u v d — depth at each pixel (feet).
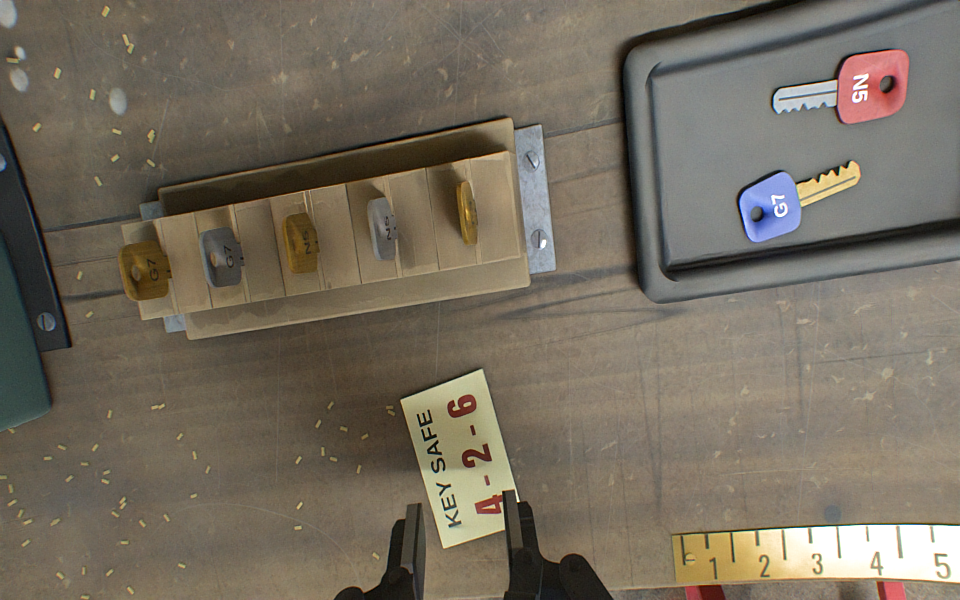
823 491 0.952
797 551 0.969
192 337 1.064
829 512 0.955
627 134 0.896
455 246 0.870
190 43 1.001
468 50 0.933
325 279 0.910
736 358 0.941
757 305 0.924
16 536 1.200
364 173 0.969
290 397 1.073
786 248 0.889
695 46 0.840
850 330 0.909
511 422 1.015
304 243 0.860
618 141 0.918
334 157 0.973
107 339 1.112
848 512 0.951
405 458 1.057
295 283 0.918
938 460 0.919
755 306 0.924
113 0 1.010
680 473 0.983
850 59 0.835
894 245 0.843
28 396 1.096
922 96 0.839
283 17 0.971
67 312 1.115
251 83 0.996
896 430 0.921
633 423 0.982
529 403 1.005
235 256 0.907
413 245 0.880
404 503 1.071
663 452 0.982
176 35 1.003
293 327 1.052
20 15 1.038
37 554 1.201
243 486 1.116
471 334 1.003
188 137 1.027
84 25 1.024
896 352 0.904
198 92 1.012
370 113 0.972
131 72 1.025
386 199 0.854
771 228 0.883
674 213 0.909
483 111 0.943
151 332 1.096
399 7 0.939
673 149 0.895
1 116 1.071
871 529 0.946
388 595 0.739
